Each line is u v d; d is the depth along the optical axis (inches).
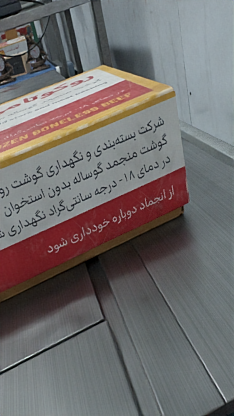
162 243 21.26
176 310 16.77
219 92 38.50
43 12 48.88
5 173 18.64
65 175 19.58
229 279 17.42
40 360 16.73
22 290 21.28
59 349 16.92
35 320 19.03
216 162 27.71
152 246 21.30
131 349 16.38
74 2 49.57
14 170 18.72
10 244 19.79
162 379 14.15
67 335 17.48
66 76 94.17
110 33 73.15
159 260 20.06
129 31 61.47
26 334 18.38
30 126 22.18
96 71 31.96
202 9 37.53
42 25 124.02
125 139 20.01
